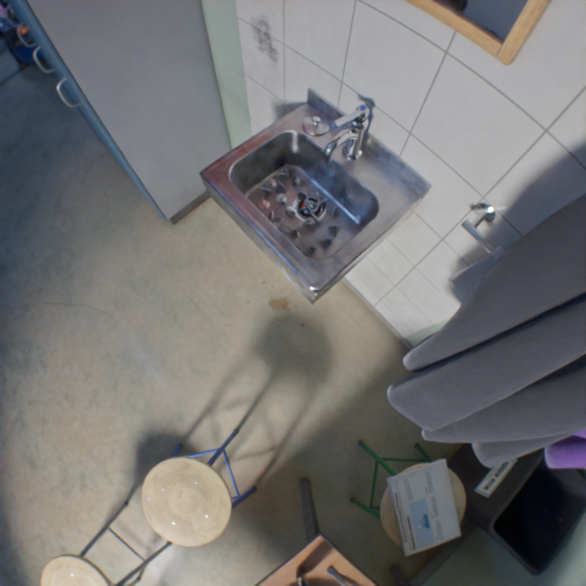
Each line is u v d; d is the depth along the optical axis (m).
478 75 0.414
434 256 0.848
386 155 0.711
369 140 0.719
